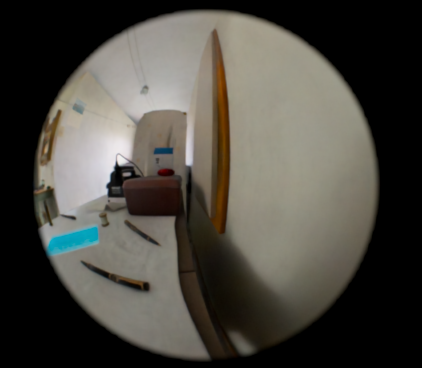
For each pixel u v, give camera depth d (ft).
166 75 2.612
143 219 0.741
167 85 3.399
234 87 0.506
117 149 5.165
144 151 2.226
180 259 0.396
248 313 0.250
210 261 1.225
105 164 3.980
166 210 0.840
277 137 0.298
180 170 2.522
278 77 0.169
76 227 0.257
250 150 0.480
